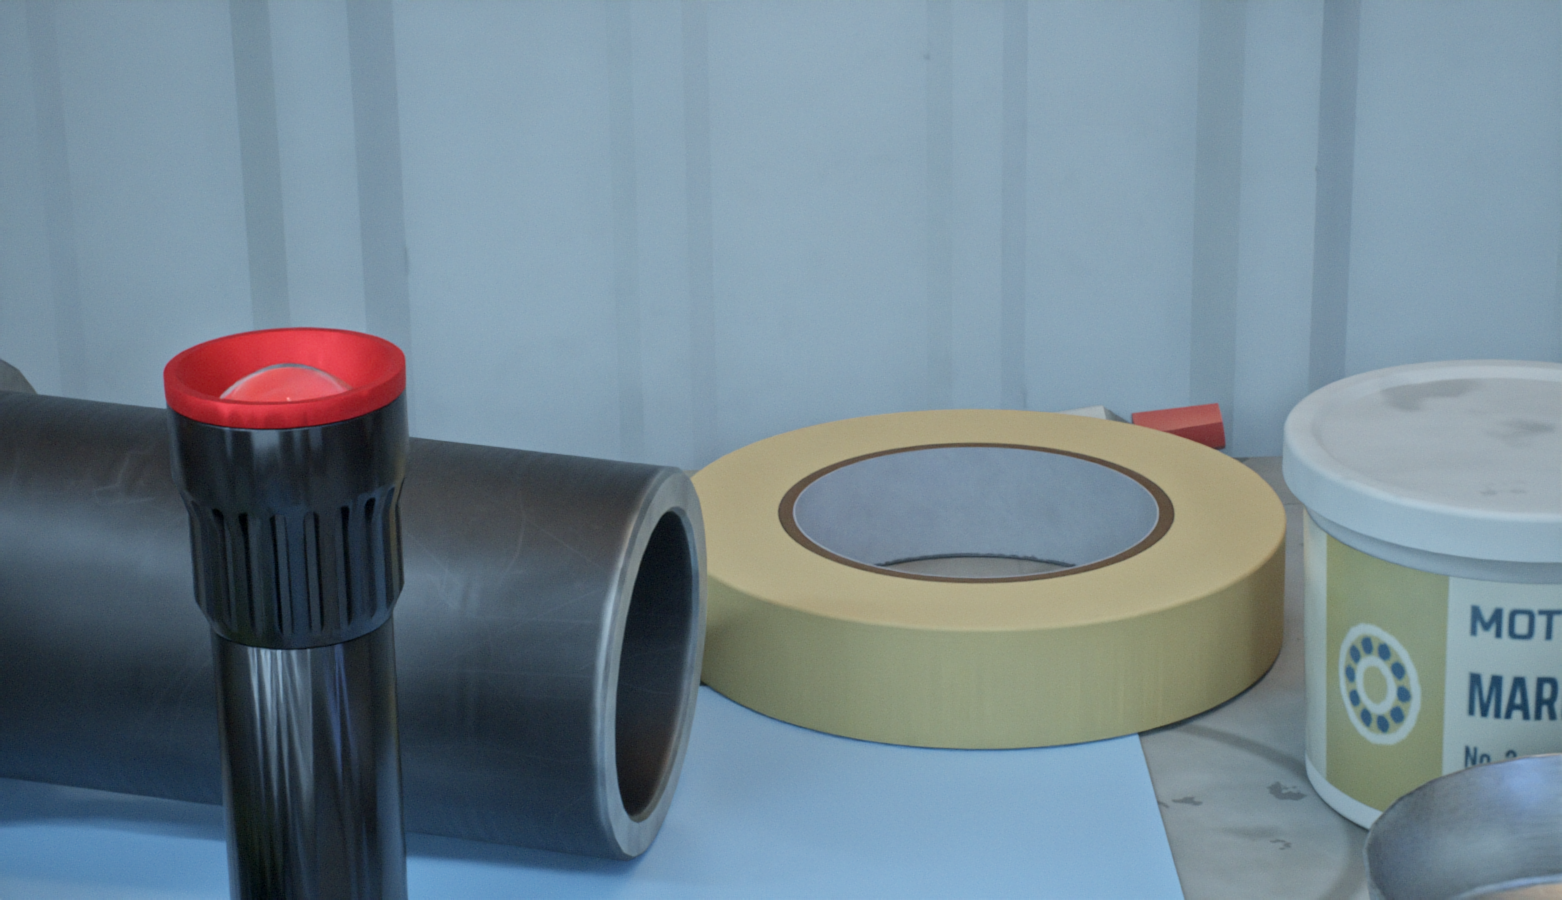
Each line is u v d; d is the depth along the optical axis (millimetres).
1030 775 691
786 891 647
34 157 850
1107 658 698
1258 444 878
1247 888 648
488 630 623
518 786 629
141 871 659
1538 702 642
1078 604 703
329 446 537
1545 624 636
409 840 669
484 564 627
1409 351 878
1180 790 686
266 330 566
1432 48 852
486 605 624
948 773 692
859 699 703
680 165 855
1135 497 768
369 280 859
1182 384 879
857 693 702
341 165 848
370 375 558
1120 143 858
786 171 858
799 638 705
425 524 633
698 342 871
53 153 851
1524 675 640
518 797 631
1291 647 748
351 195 850
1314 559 665
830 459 783
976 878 651
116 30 843
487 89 850
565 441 880
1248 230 859
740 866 657
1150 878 650
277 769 558
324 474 538
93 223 858
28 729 650
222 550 547
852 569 722
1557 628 637
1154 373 878
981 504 793
